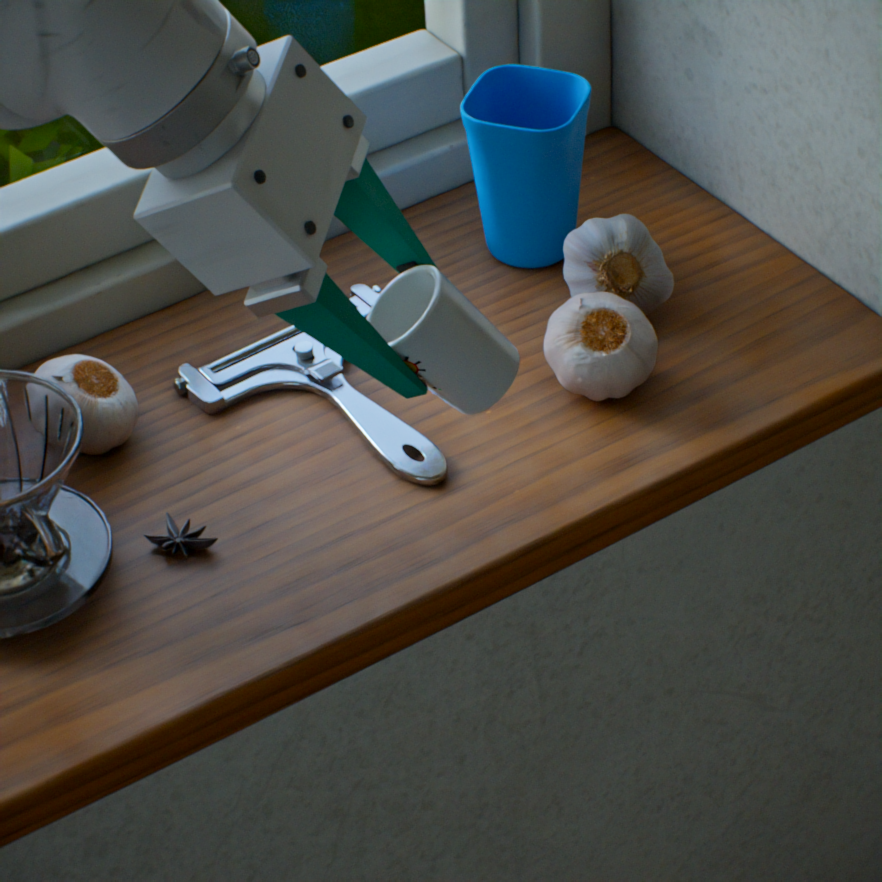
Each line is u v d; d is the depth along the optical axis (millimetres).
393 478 1105
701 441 1116
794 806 1397
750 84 1215
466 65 1288
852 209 1180
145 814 1043
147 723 984
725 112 1247
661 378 1156
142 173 1200
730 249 1243
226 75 903
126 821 1038
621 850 1305
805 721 1347
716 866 1381
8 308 1186
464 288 1225
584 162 1317
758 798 1365
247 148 916
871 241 1176
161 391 1167
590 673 1189
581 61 1311
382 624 1030
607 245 1163
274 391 1163
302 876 1140
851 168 1166
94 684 1004
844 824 1450
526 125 1234
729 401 1139
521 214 1205
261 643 1020
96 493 1106
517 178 1188
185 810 1059
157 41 877
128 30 867
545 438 1123
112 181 1195
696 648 1234
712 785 1324
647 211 1275
